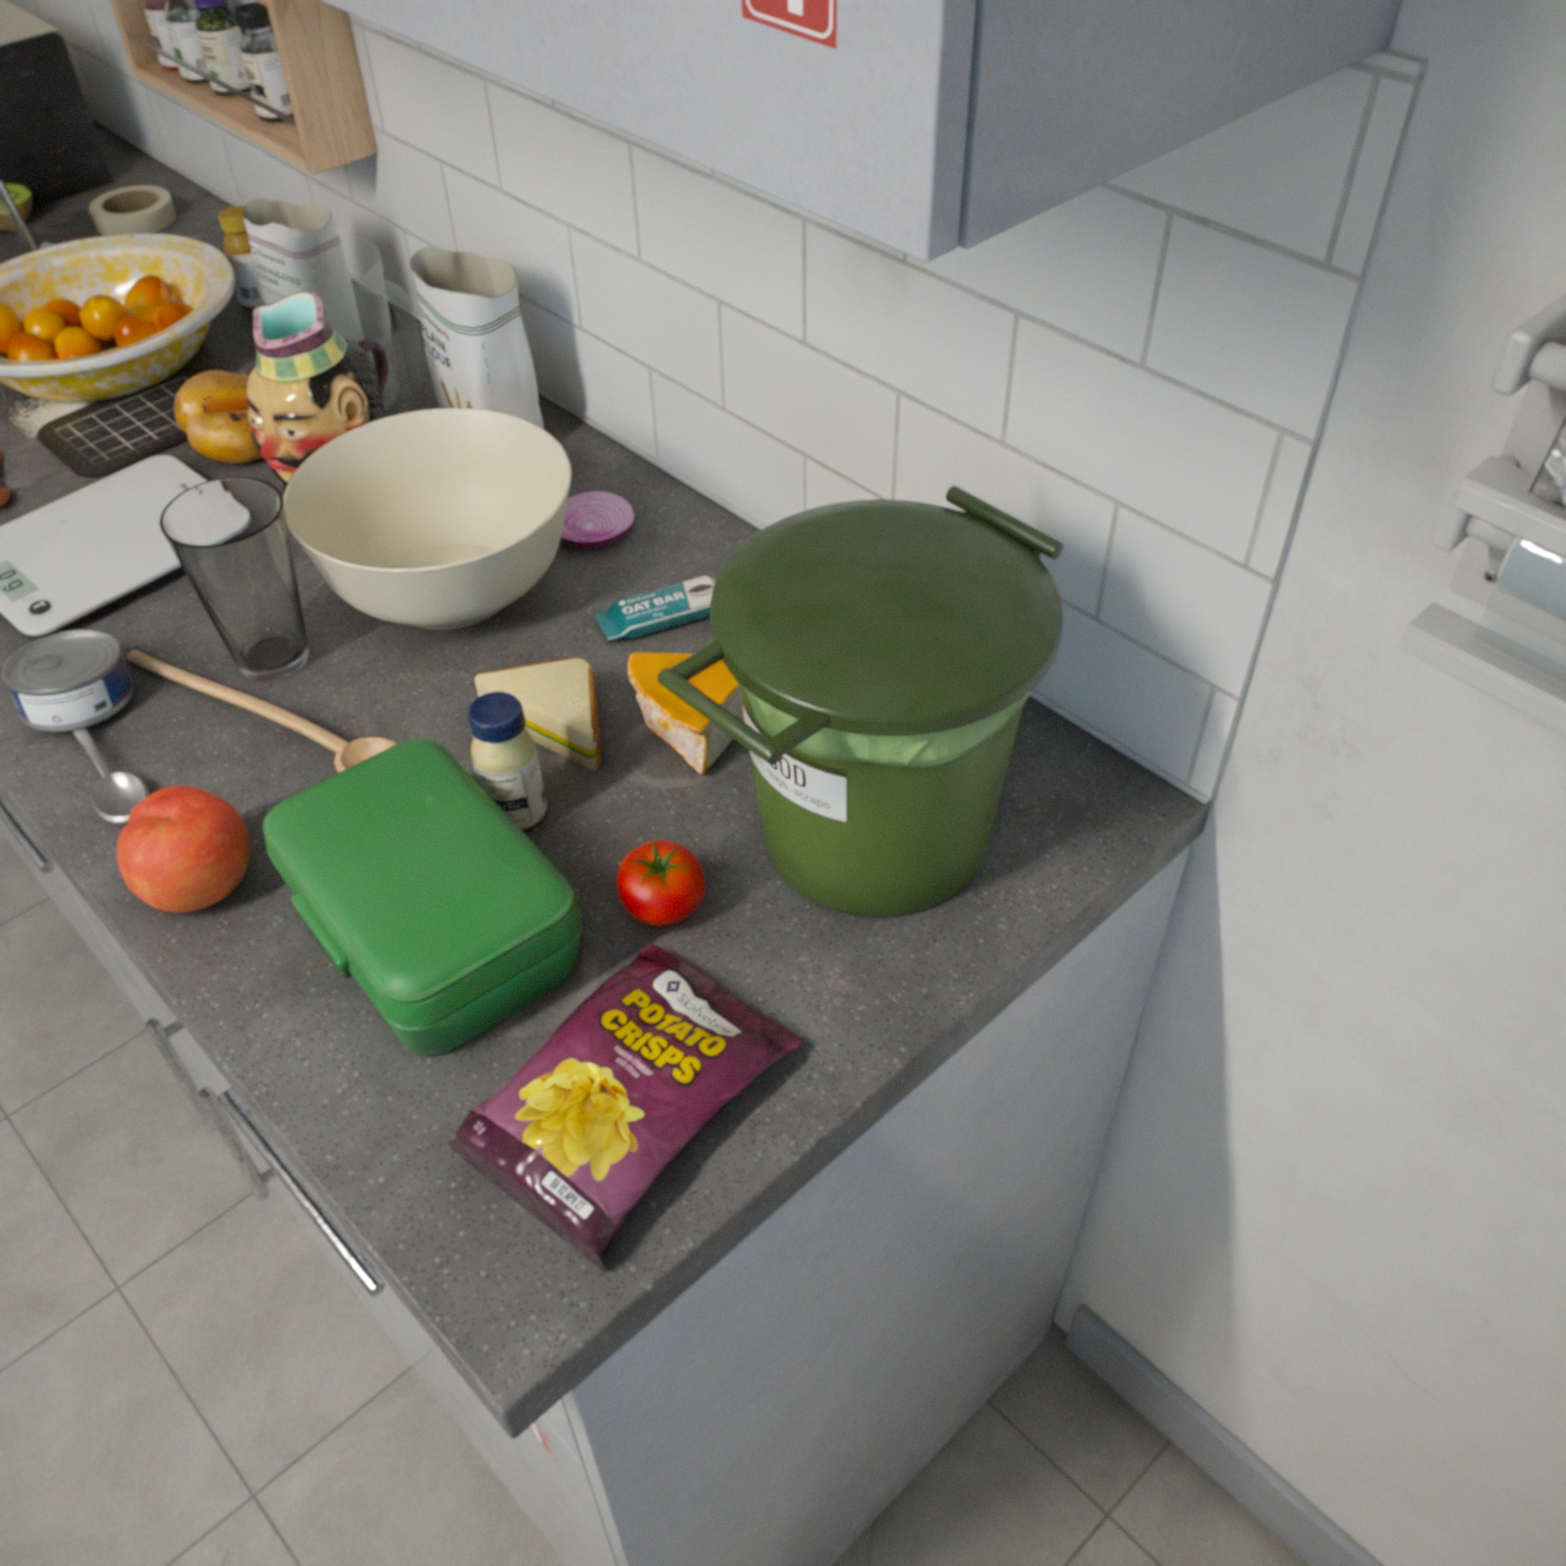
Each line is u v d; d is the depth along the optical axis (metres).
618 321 1.277
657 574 1.233
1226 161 0.768
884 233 0.535
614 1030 0.861
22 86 1.695
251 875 1.000
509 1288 0.786
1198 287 0.821
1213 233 0.796
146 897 0.944
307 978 0.937
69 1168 1.855
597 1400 0.816
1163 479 0.912
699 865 0.951
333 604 1.211
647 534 1.274
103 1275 1.752
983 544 0.891
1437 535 0.729
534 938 0.876
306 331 1.197
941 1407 1.476
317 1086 0.879
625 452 1.366
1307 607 0.891
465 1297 0.783
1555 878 0.857
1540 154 0.659
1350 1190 1.155
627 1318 0.785
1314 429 0.813
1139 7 0.532
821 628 0.834
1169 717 1.019
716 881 0.990
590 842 1.017
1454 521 0.718
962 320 0.970
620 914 0.971
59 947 2.111
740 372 1.183
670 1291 0.807
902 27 0.480
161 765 1.078
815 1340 1.048
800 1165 0.845
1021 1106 1.104
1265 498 0.862
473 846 0.916
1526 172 0.667
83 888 0.995
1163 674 1.002
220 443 1.327
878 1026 0.904
